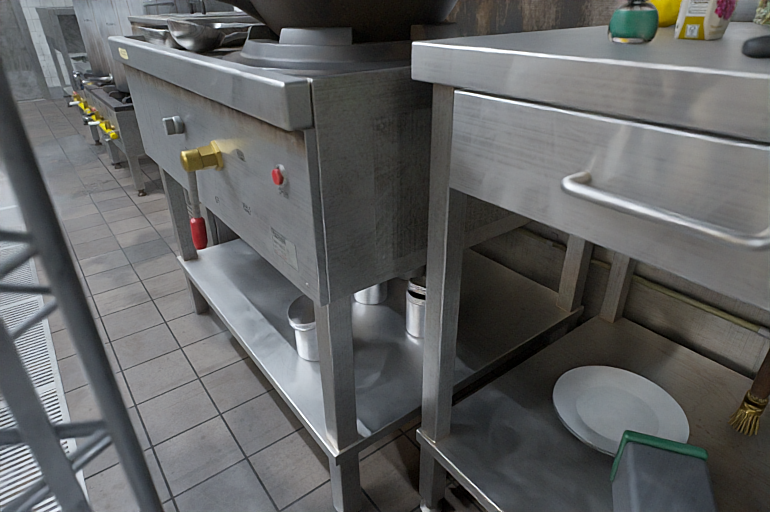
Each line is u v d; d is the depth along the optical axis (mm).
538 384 900
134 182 2314
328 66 673
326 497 922
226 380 1208
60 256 196
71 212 2182
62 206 2247
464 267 1320
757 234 324
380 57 688
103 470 982
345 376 732
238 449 1023
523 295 1193
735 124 312
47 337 1371
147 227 2026
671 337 1023
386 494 926
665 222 332
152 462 997
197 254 1410
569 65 391
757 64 327
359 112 548
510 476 730
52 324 1428
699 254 357
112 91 2363
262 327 1094
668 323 1020
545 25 1024
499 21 1112
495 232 793
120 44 1022
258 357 1003
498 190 497
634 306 1071
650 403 838
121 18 2137
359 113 548
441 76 509
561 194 438
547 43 485
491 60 451
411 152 616
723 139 324
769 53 346
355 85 531
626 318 1096
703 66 322
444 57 497
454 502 909
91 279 1655
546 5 1009
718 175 332
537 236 1212
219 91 628
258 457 1004
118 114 2149
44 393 1176
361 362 984
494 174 495
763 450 764
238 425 1080
